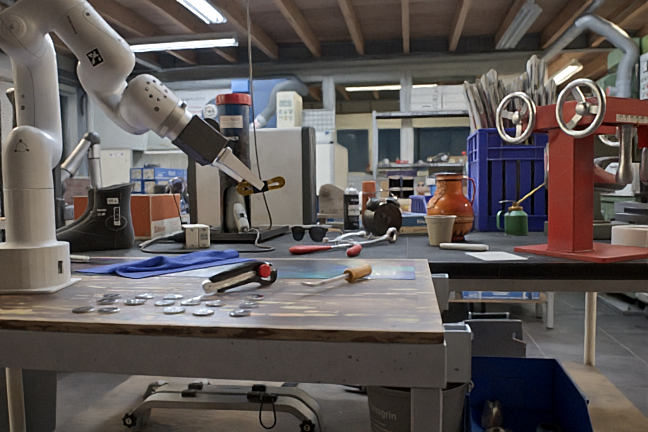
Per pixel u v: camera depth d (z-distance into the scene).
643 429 1.722
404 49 7.240
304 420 1.646
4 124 6.750
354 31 6.368
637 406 2.345
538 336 3.485
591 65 8.860
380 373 0.660
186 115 1.019
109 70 0.962
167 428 1.804
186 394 1.739
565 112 1.322
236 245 1.742
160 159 7.058
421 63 7.627
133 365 0.708
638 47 4.846
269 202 2.326
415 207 2.282
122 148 6.596
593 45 7.051
